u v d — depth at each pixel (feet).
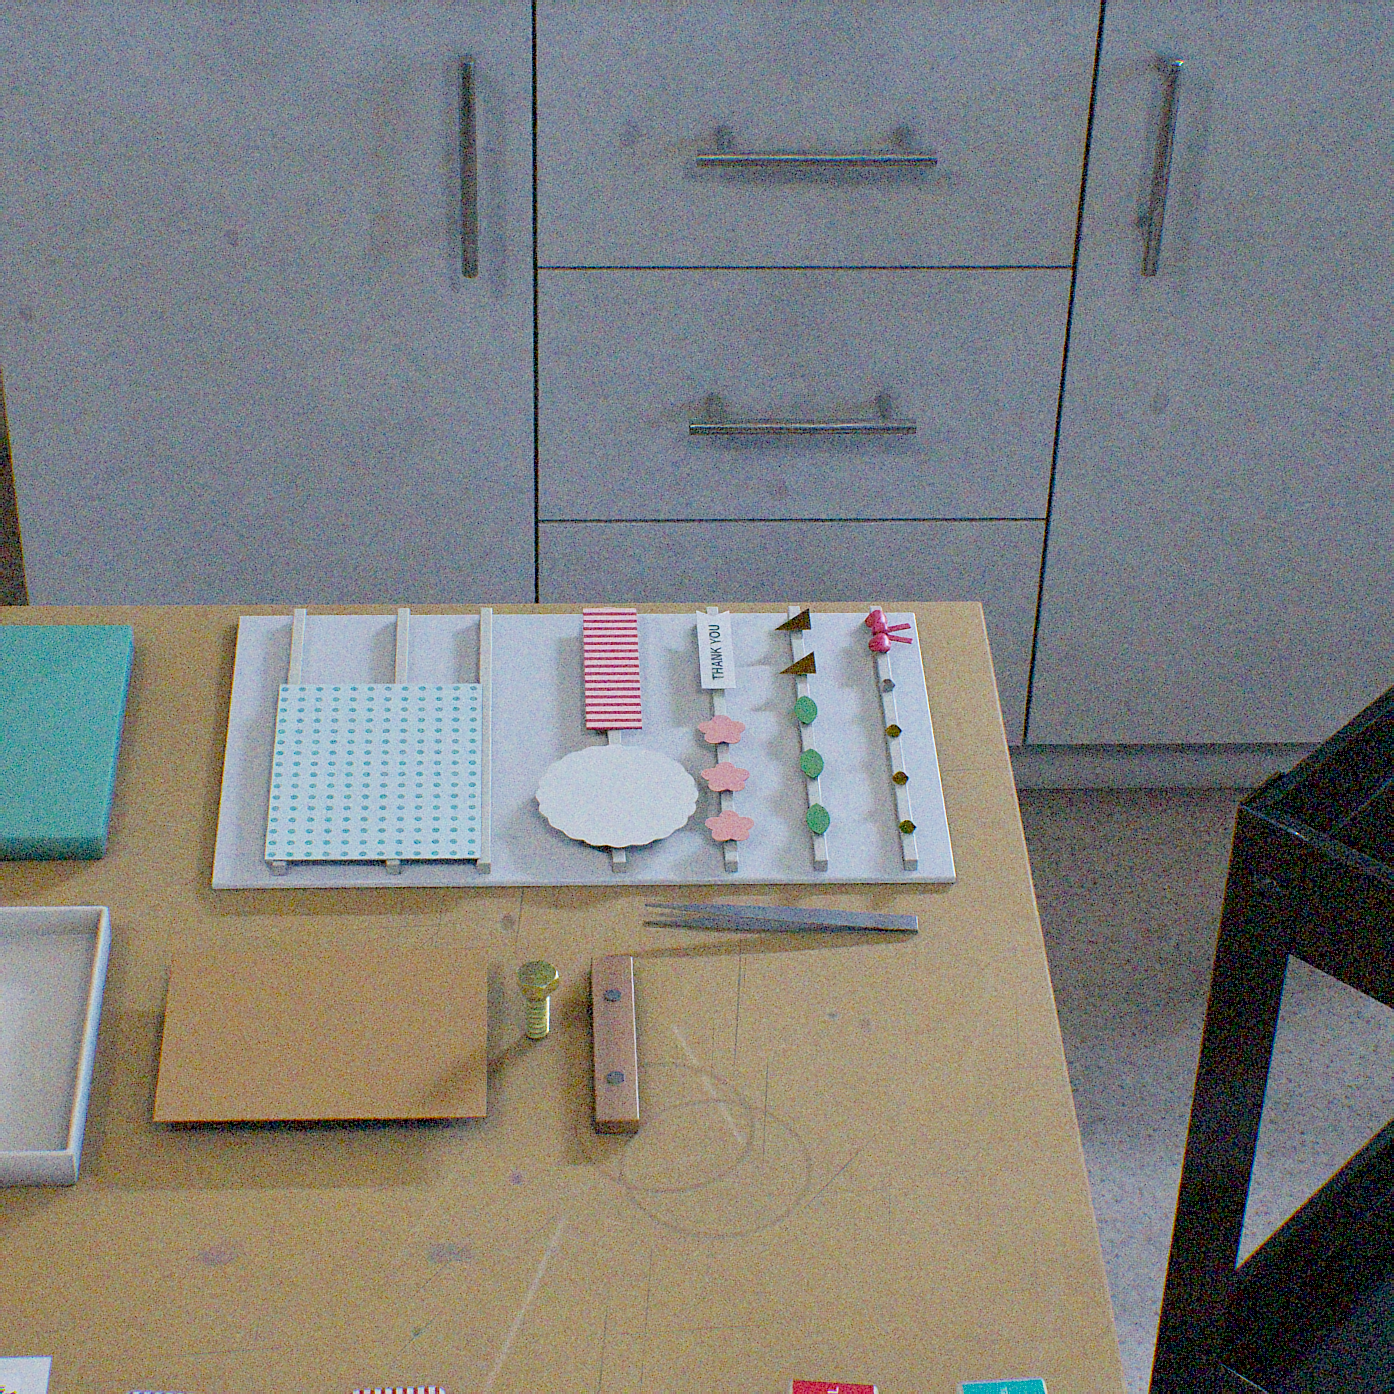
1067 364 8.490
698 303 8.344
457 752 5.239
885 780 5.250
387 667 5.448
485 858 5.050
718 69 7.968
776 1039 4.812
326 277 8.262
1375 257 8.339
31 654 5.400
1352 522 8.809
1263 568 8.886
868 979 4.914
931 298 8.360
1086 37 7.955
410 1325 4.384
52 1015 4.807
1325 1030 8.706
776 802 5.203
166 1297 4.413
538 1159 4.619
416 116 8.012
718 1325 4.394
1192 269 8.339
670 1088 4.731
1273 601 8.952
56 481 8.587
